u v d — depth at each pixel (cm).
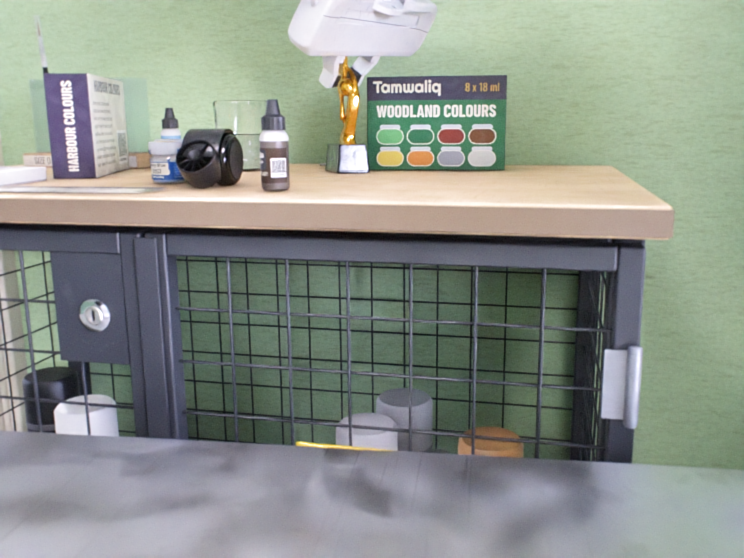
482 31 97.2
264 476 51.0
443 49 98.7
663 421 102.7
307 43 72.9
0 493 49.0
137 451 55.0
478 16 96.9
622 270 53.7
